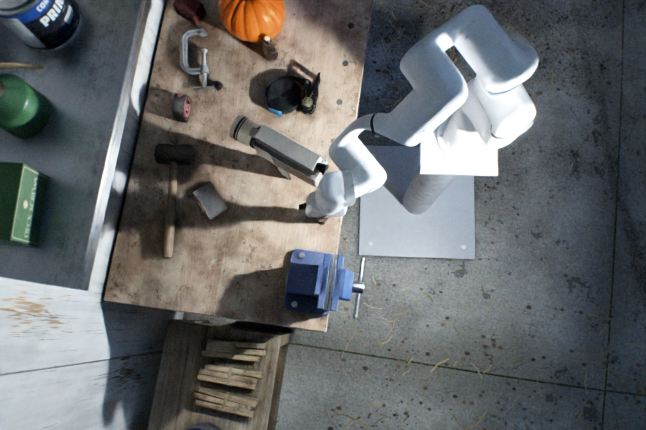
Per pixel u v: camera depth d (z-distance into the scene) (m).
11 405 1.149
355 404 2.300
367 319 2.361
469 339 2.337
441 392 2.301
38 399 1.260
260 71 1.631
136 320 1.822
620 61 2.545
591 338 2.327
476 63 1.038
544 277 2.377
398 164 2.467
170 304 1.514
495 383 2.303
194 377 1.896
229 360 1.904
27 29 0.813
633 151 2.467
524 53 1.021
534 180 2.454
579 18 2.588
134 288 1.524
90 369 1.523
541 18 2.591
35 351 1.224
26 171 0.782
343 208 1.315
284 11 1.567
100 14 0.893
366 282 2.389
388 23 2.603
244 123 1.374
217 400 1.850
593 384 2.293
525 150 2.479
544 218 2.422
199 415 1.874
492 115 1.208
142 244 1.546
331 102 1.609
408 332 2.347
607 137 2.481
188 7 1.616
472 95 1.308
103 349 1.593
